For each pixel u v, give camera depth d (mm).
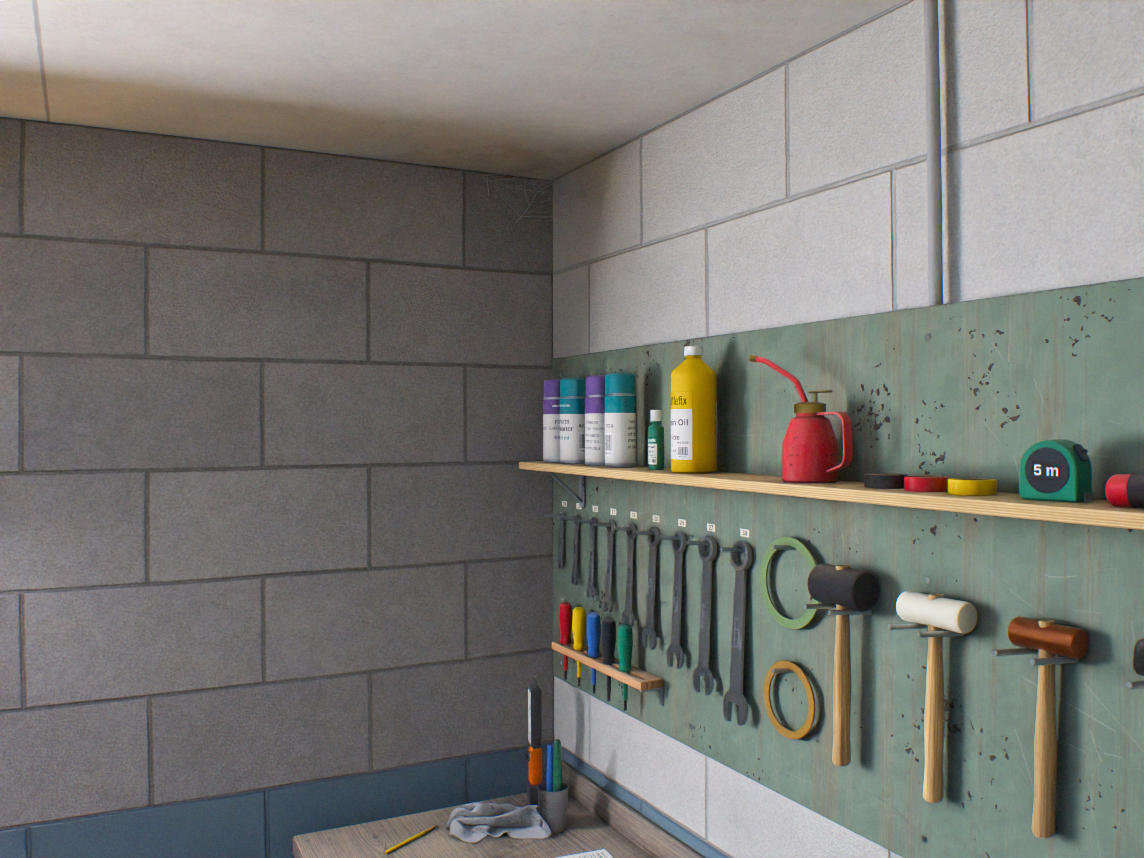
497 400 2459
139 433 2070
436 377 2384
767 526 1683
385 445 2324
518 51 1643
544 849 2105
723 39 1590
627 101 1904
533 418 2506
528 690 2361
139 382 2069
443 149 2236
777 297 1715
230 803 2155
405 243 2346
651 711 2028
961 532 1307
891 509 1422
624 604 2129
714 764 1889
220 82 1775
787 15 1492
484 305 2442
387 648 2326
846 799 1504
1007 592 1239
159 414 2088
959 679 1308
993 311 1258
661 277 2058
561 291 2487
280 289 2208
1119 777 1096
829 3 1447
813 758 1575
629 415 1980
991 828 1257
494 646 2456
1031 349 1206
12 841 1950
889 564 1426
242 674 2169
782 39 1588
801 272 1656
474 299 2430
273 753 2200
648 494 2038
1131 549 1087
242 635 2170
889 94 1469
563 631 2296
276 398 2205
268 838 2194
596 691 2246
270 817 2196
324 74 1743
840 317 1571
